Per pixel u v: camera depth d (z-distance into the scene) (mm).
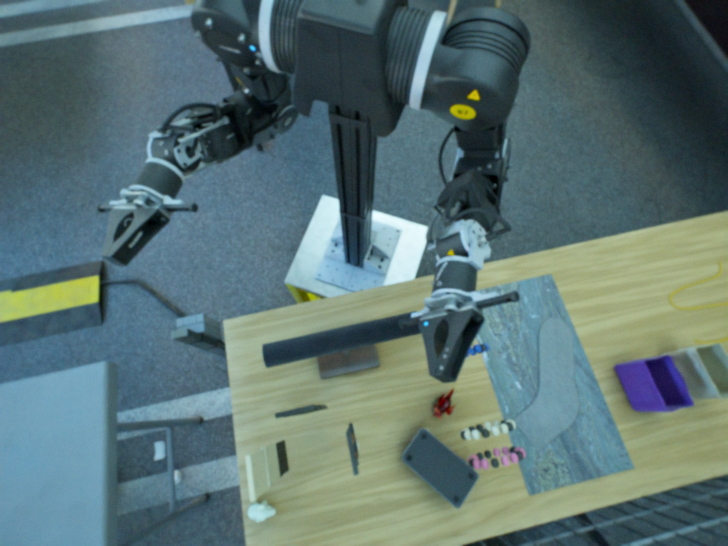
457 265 470
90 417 704
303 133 1851
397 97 444
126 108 1915
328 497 656
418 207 1703
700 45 2031
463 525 640
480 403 707
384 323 595
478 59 381
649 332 750
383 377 725
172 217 1696
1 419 704
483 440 685
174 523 1288
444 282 463
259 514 620
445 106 434
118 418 1405
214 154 606
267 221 1685
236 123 615
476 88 388
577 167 1770
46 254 1639
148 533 938
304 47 413
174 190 531
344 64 416
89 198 1734
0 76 1997
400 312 768
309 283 1084
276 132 684
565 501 651
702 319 758
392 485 661
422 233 1136
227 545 1265
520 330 753
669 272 793
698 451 676
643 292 779
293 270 1099
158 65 2014
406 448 659
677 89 1927
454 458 641
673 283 785
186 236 1663
